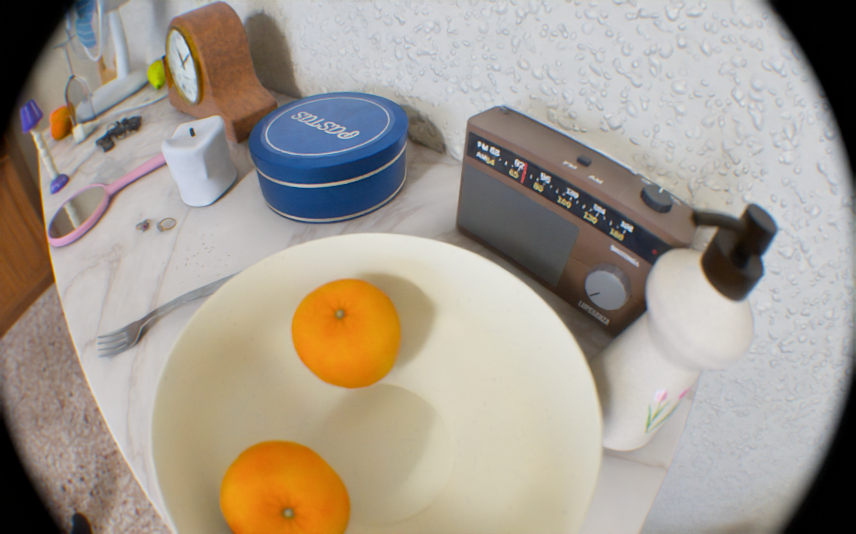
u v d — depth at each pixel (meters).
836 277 0.195
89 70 1.228
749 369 0.315
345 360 0.198
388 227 0.355
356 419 0.234
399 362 0.254
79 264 0.314
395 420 0.235
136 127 0.512
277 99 0.542
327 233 0.348
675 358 0.155
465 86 0.369
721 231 0.138
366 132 0.342
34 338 1.086
